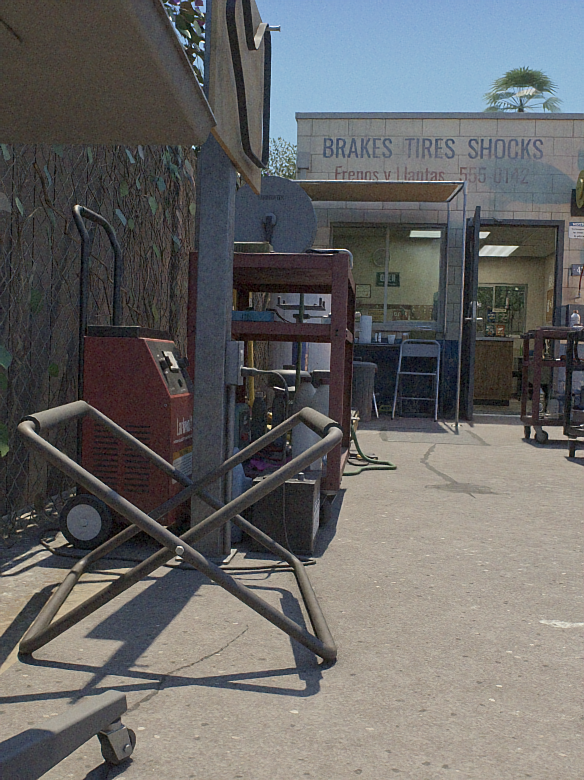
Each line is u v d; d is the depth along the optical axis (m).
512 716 1.115
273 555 2.015
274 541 1.878
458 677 1.254
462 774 0.950
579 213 7.962
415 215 8.171
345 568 1.909
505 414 8.424
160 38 0.725
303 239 3.222
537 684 1.232
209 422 1.932
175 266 3.612
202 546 1.945
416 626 1.497
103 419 1.815
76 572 1.718
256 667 1.272
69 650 1.314
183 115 0.909
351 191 6.991
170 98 0.849
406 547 2.149
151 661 1.281
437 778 0.939
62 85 0.815
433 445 4.919
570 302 8.013
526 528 2.449
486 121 8.050
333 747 1.011
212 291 1.919
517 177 8.030
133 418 2.012
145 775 0.925
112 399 2.017
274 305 5.331
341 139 8.233
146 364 2.002
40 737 0.792
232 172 1.931
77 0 0.615
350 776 0.939
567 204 7.981
